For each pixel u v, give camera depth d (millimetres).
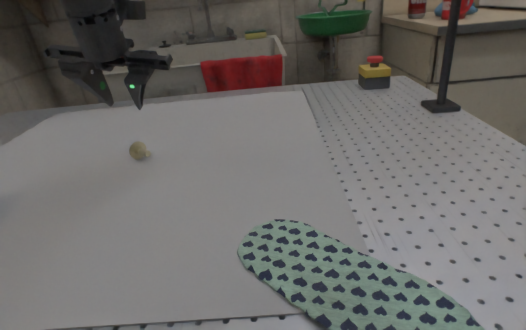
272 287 321
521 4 1235
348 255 346
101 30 400
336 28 1243
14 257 400
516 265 325
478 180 464
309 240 372
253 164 563
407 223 396
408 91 859
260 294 319
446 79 691
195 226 424
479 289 304
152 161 610
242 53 1503
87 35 400
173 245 395
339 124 696
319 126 696
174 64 1516
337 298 299
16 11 1470
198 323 305
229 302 314
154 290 335
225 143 653
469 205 416
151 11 1529
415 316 279
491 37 1113
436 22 1147
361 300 295
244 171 543
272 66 1044
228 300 316
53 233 437
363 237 382
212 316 302
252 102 881
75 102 1717
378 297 296
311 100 860
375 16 1561
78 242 416
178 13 1534
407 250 357
